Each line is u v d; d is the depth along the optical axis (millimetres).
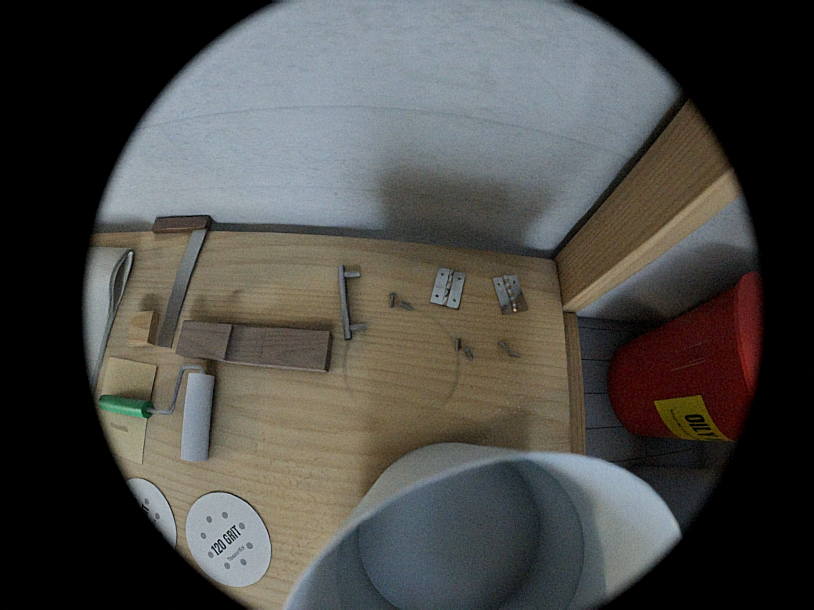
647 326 696
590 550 177
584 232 343
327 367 326
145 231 416
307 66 190
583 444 340
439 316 369
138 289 343
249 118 236
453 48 177
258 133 255
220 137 253
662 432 479
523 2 137
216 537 244
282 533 260
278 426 304
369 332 354
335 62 189
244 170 303
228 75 187
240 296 356
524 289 394
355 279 378
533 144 258
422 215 384
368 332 354
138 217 376
